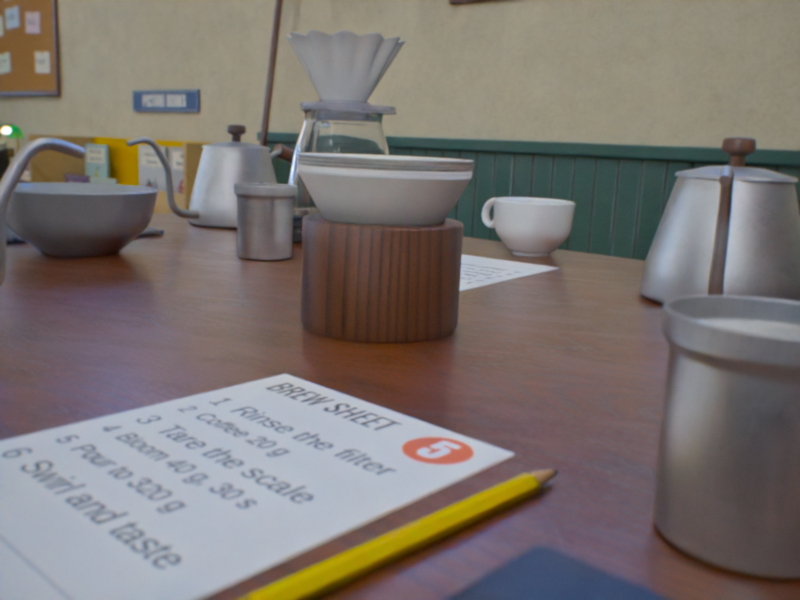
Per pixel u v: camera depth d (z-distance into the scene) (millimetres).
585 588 168
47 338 453
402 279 467
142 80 3492
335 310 476
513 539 243
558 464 302
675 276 614
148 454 293
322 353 445
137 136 3573
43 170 3643
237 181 1020
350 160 452
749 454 220
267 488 269
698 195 609
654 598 165
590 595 165
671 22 1943
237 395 365
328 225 470
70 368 398
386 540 224
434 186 462
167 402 351
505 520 255
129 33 3514
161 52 3371
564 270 791
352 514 253
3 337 451
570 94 2145
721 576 227
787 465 217
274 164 2960
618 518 260
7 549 223
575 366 441
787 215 597
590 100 2109
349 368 418
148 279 648
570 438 330
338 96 885
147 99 3465
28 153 461
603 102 2085
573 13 2110
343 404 358
